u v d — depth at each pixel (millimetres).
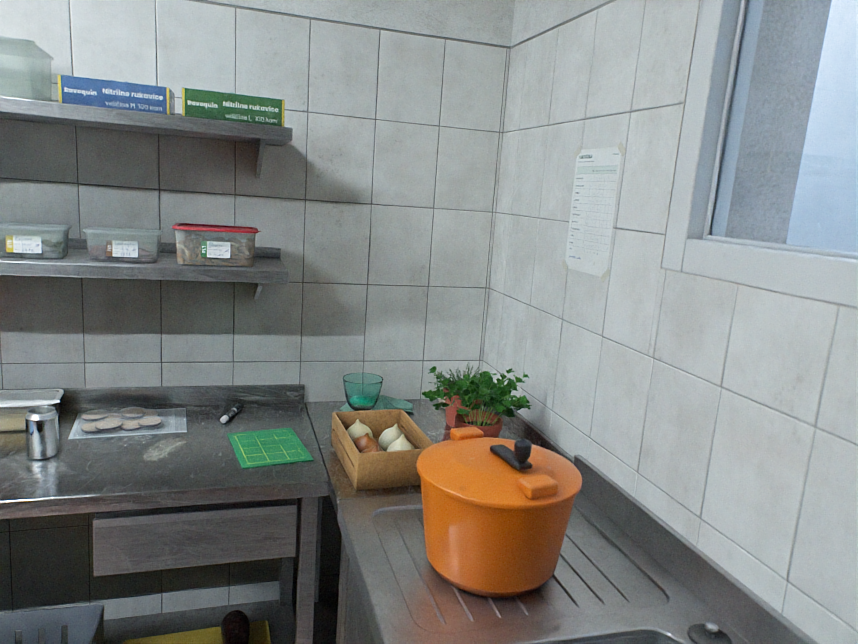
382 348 2209
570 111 1747
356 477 1557
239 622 1943
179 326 2012
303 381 2156
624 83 1512
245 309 2057
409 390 2268
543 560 1189
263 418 1989
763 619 1088
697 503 1265
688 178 1298
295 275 2078
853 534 957
